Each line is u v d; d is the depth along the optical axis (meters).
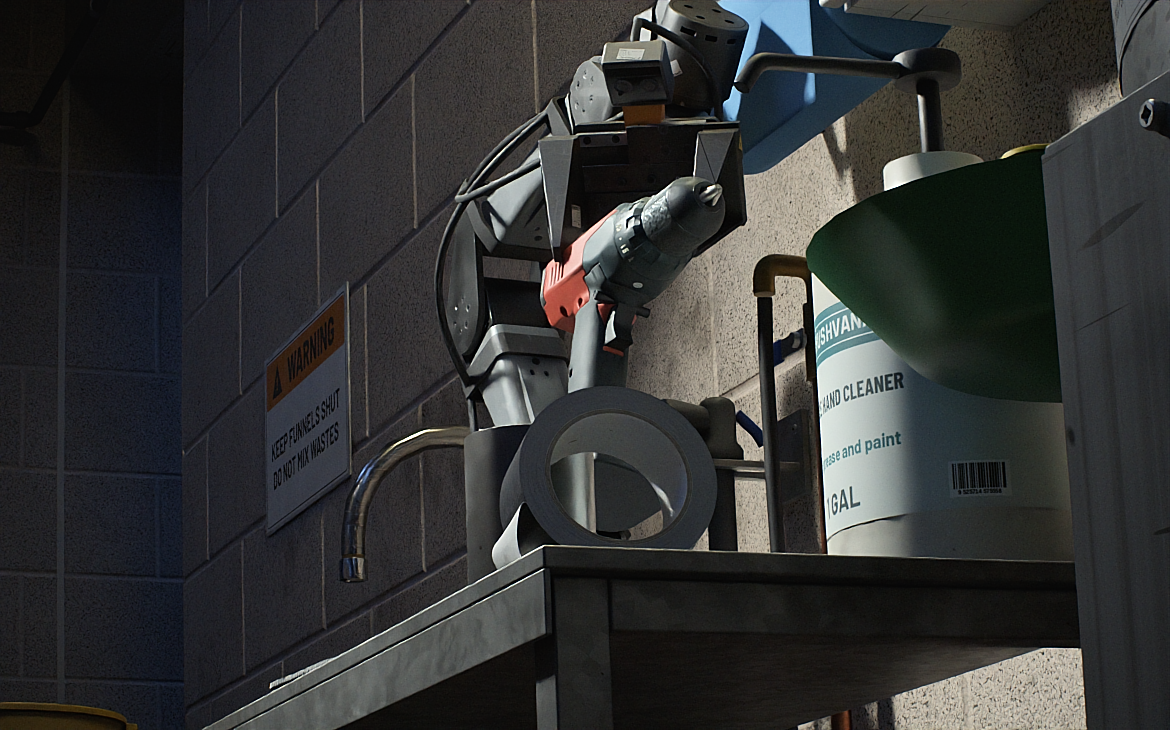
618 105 1.932
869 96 2.046
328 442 3.547
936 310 1.327
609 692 1.378
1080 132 0.826
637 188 1.942
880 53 1.962
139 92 5.580
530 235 2.214
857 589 1.442
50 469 5.321
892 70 1.658
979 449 1.534
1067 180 0.832
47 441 5.330
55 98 5.512
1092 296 0.815
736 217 1.912
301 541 3.654
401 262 3.314
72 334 5.403
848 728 2.096
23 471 5.299
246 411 3.964
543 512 1.512
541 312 2.242
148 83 5.595
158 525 5.372
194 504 4.232
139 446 5.395
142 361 5.441
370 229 3.442
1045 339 1.321
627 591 1.396
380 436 3.351
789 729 2.077
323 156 3.667
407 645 1.560
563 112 2.123
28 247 5.415
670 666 1.699
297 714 1.765
